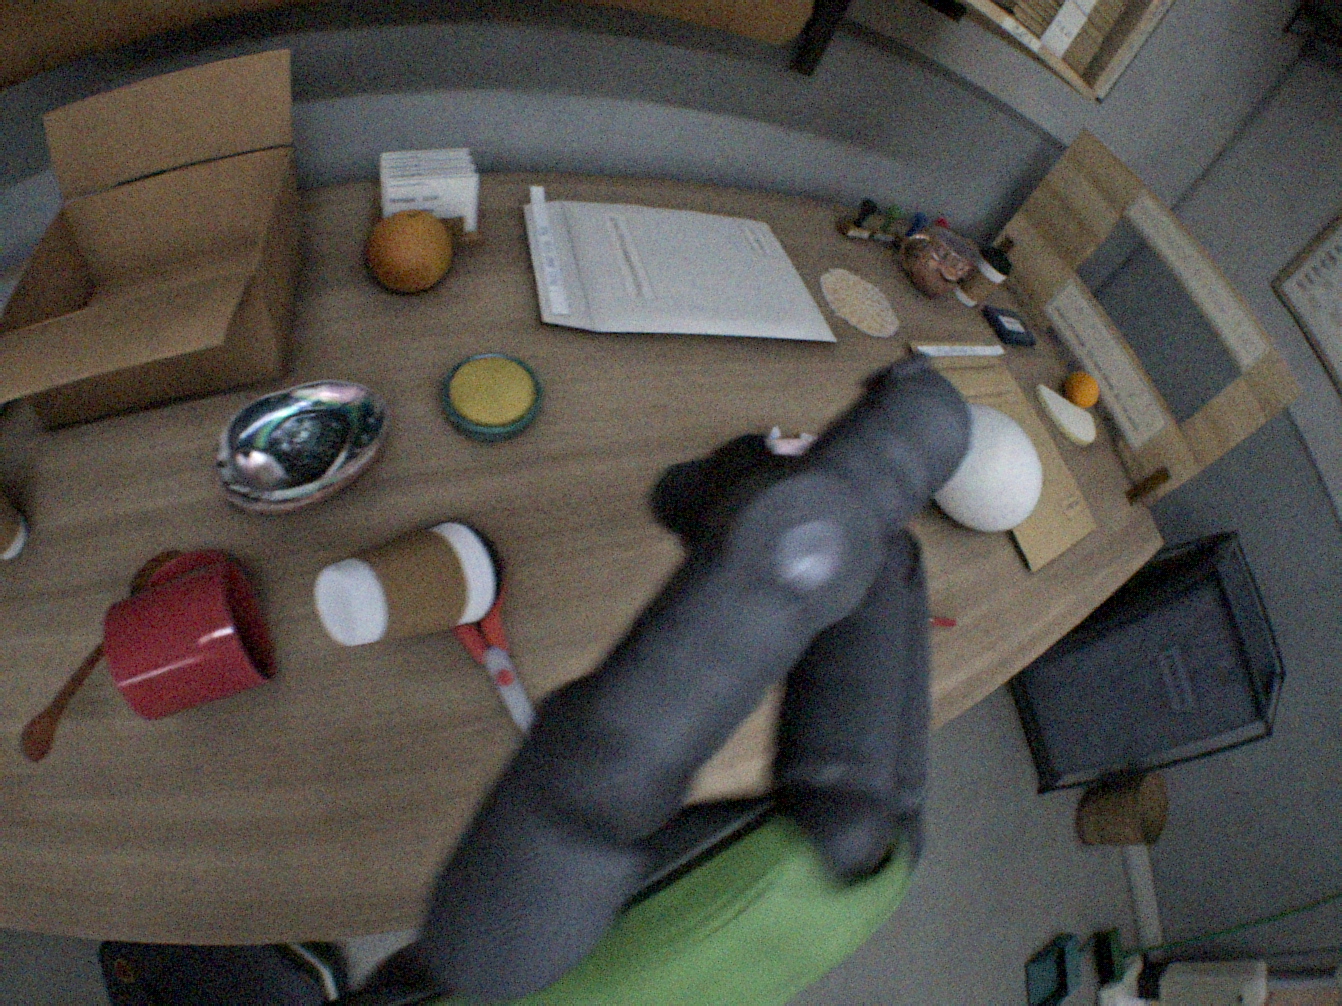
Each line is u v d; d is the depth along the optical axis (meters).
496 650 0.356
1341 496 0.688
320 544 0.356
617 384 0.505
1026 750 1.454
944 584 0.504
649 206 0.674
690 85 0.603
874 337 0.671
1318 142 0.501
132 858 0.193
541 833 0.053
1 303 0.290
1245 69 0.529
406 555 0.283
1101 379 0.800
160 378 0.336
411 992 0.052
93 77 0.256
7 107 0.200
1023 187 0.913
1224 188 0.863
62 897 0.146
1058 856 1.271
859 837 0.050
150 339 0.234
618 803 0.054
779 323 0.590
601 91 0.580
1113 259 1.269
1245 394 0.528
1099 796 1.323
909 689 0.077
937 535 0.533
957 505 0.495
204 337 0.244
